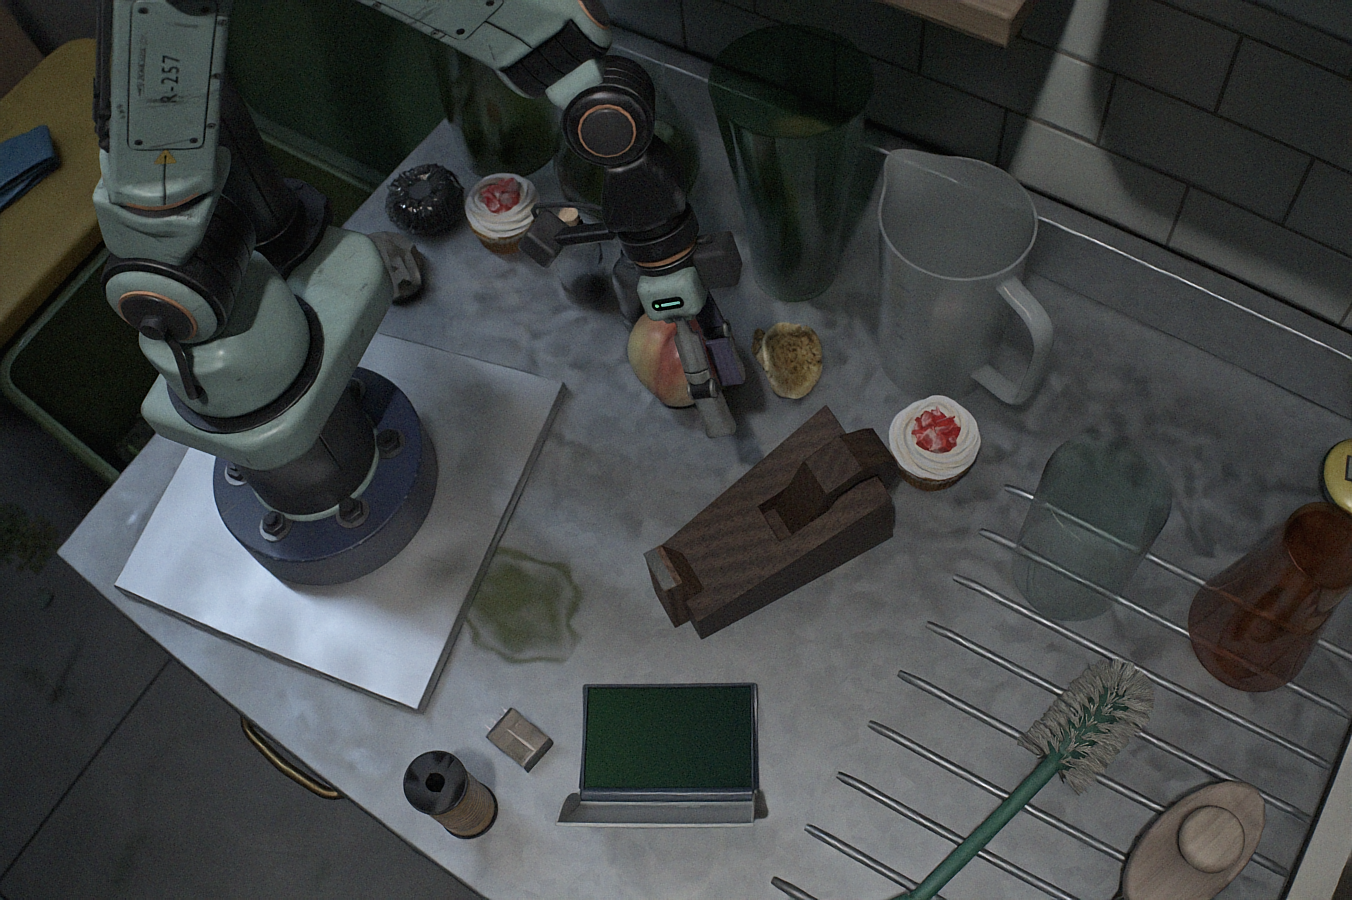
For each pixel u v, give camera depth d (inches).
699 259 26.59
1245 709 30.25
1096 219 36.28
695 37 40.87
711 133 43.07
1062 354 36.93
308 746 32.07
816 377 37.06
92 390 59.57
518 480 35.58
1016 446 35.35
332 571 33.42
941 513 34.40
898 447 34.02
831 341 37.94
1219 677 30.83
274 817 65.39
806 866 29.31
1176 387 35.91
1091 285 37.42
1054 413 35.83
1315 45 26.88
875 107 38.43
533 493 35.92
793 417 36.57
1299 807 28.58
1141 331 37.13
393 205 41.04
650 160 24.98
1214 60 29.16
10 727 69.25
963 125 36.70
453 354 38.25
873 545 33.83
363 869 63.45
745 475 33.17
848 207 40.83
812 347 37.00
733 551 32.30
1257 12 27.24
